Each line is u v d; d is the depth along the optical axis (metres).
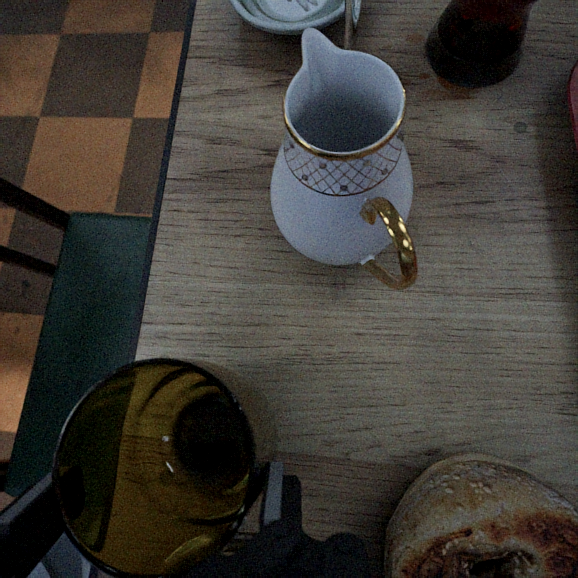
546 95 0.248
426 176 0.245
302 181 0.158
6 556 0.126
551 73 0.251
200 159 0.265
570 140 0.240
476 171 0.243
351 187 0.152
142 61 1.222
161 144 1.150
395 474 0.211
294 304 0.237
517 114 0.248
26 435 0.527
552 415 0.209
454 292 0.228
